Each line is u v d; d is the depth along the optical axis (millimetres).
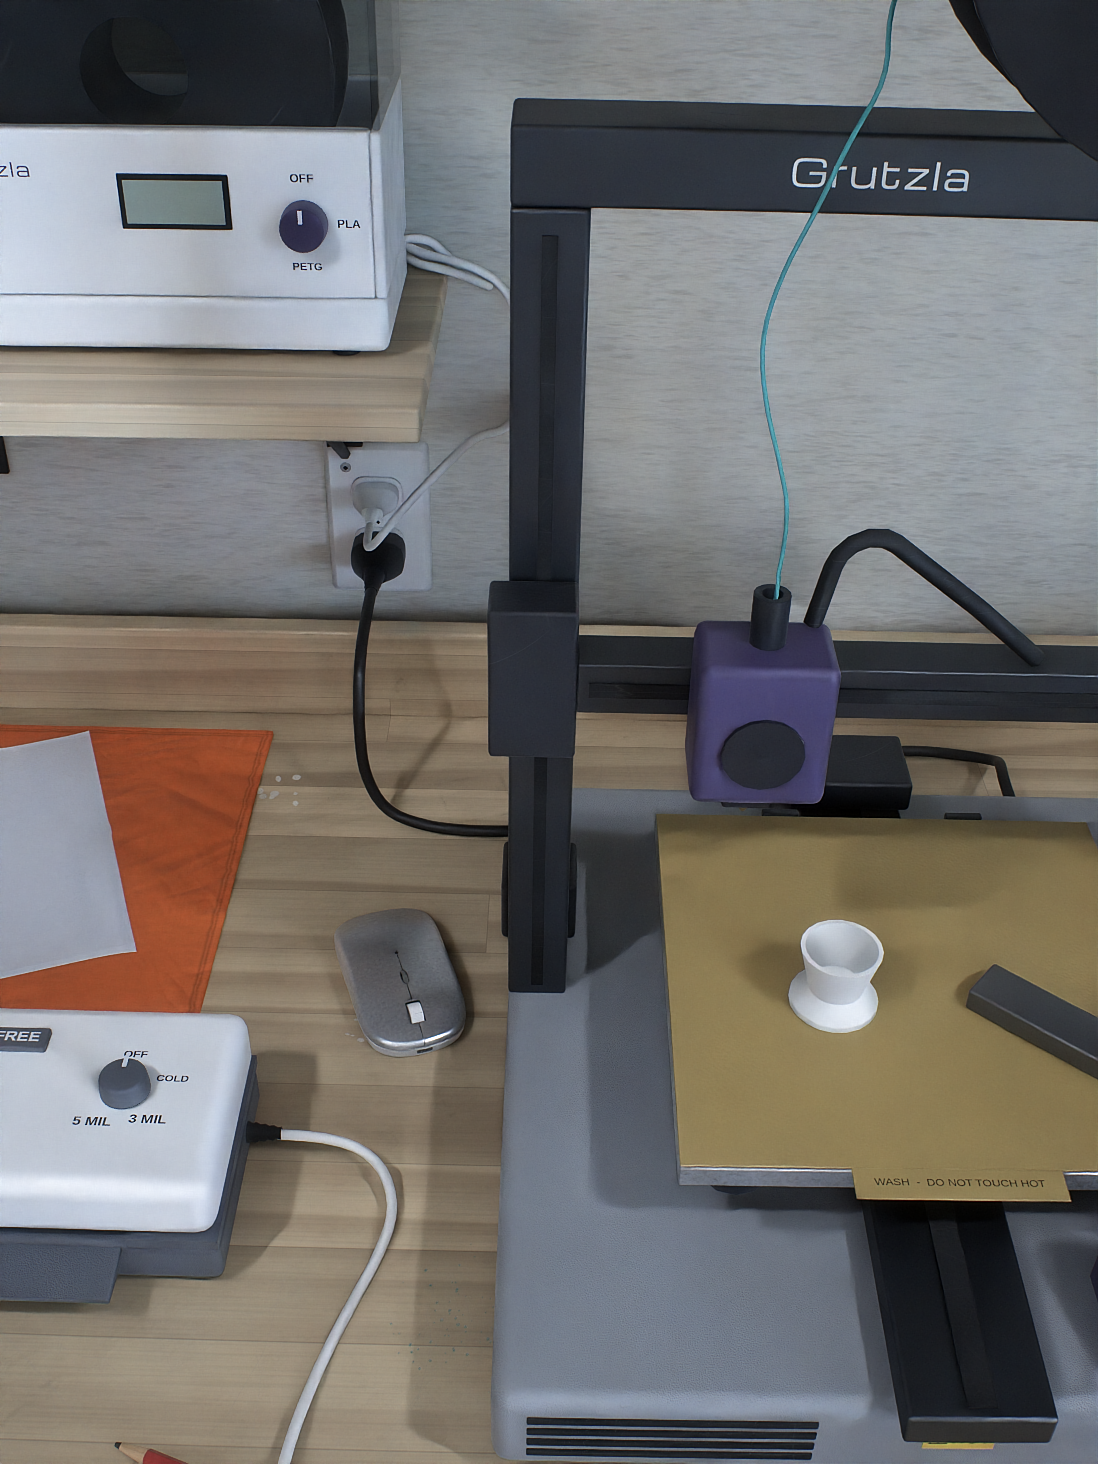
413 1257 755
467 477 1050
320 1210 777
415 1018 861
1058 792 1061
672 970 752
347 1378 703
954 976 751
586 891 880
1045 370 1000
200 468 1048
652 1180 720
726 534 1073
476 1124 822
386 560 1046
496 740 681
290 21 756
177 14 754
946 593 637
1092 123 482
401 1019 861
